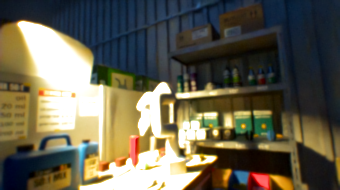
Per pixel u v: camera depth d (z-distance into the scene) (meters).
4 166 0.601
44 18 4.402
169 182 0.837
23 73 0.873
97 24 3.233
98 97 1.206
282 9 1.681
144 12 2.616
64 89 1.007
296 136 1.539
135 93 1.551
